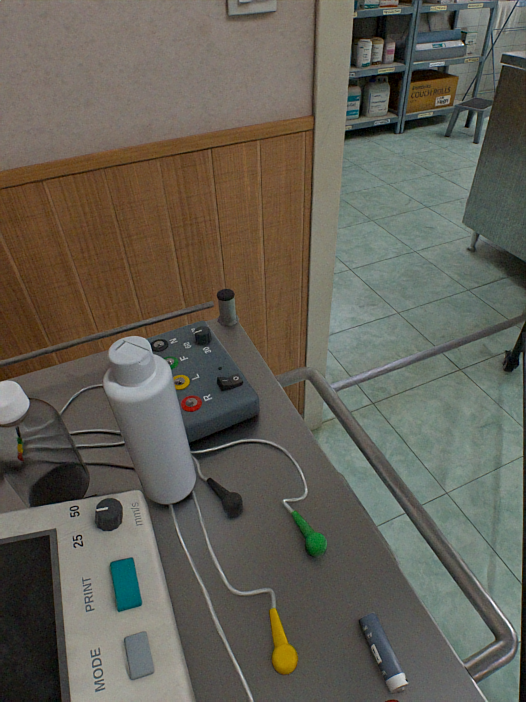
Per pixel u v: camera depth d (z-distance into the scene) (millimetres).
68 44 677
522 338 1601
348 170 3280
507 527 1288
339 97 885
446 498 1364
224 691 310
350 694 305
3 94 682
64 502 366
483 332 1913
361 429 472
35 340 951
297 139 911
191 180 877
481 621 1112
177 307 1045
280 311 1181
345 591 356
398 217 2713
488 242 2463
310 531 381
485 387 1687
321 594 355
